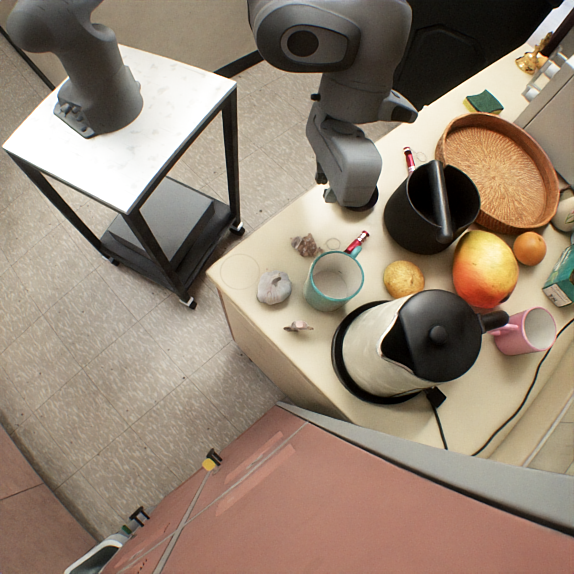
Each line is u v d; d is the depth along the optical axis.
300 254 0.697
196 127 0.783
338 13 0.354
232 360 1.538
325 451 0.375
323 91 0.457
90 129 0.748
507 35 1.229
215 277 0.681
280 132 1.832
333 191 0.526
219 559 0.285
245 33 1.680
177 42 1.448
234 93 0.846
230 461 0.873
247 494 0.447
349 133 0.511
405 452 0.232
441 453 0.194
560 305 0.716
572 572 0.068
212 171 1.745
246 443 0.970
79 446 1.389
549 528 0.089
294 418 0.739
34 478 1.200
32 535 0.920
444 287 0.714
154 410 1.460
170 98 0.794
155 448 1.421
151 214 1.326
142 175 0.738
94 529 1.300
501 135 0.825
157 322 1.550
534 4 1.040
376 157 0.472
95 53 0.557
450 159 0.786
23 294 1.523
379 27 0.365
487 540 0.106
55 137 0.748
